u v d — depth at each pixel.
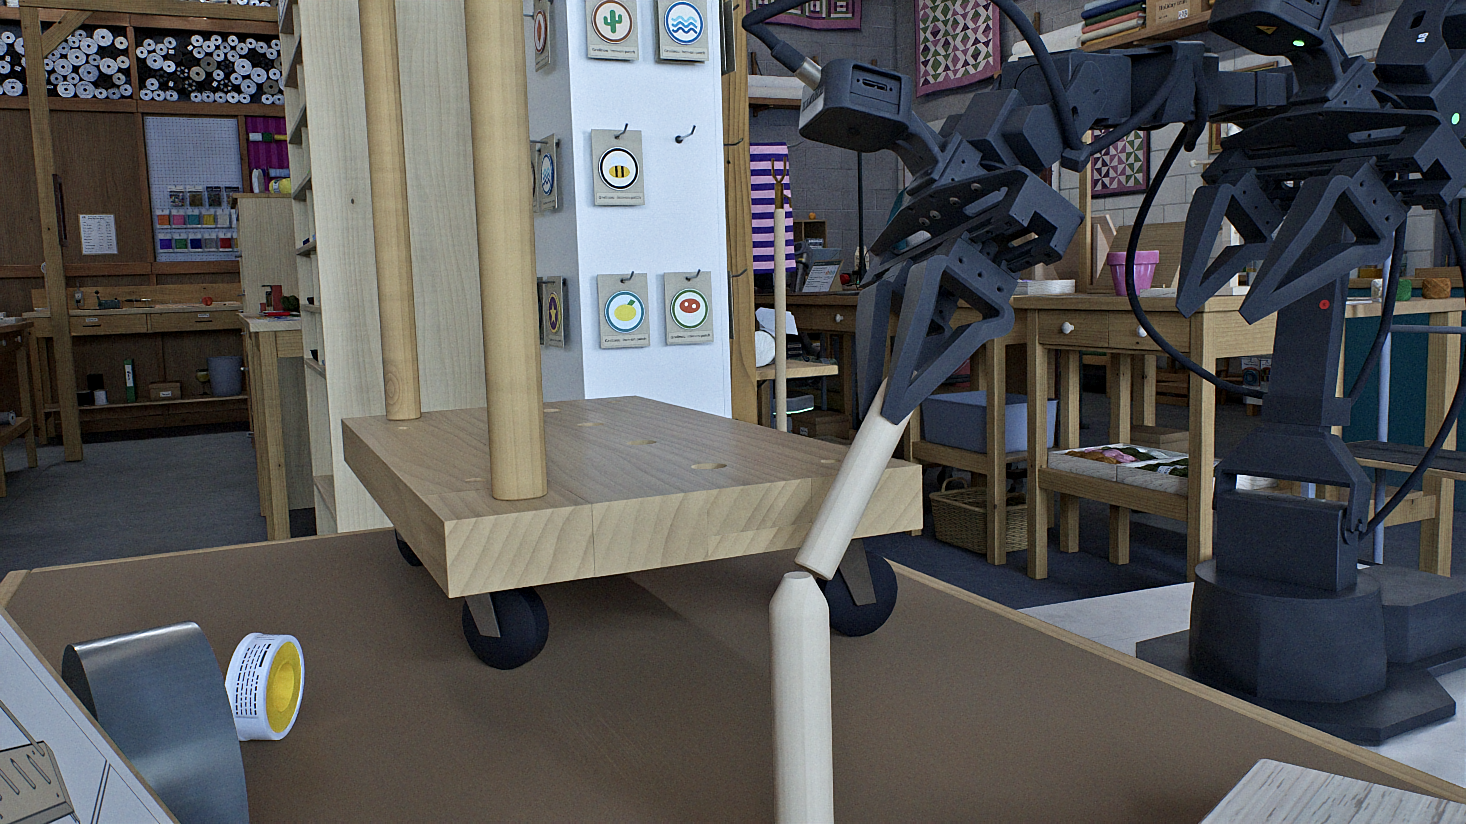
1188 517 2.947
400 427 0.847
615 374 1.595
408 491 0.597
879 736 0.504
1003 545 3.722
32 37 6.473
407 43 1.968
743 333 2.083
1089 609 1.025
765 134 10.754
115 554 4.273
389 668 0.614
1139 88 0.621
